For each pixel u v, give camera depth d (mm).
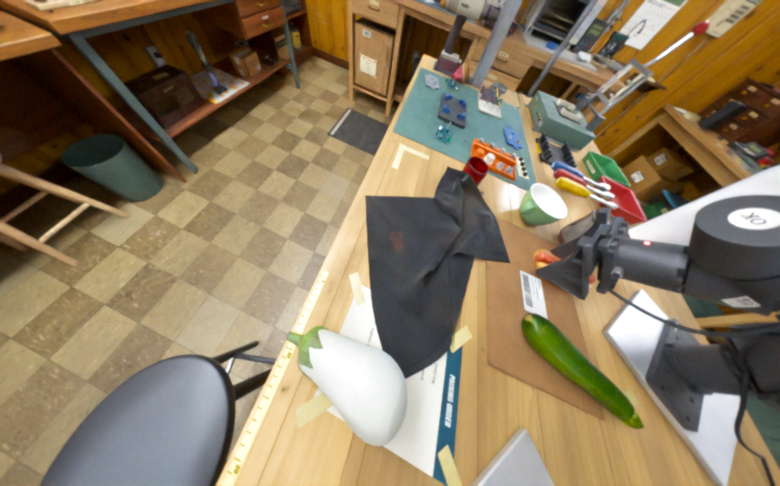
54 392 760
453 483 214
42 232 1022
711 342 1421
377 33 1700
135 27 1266
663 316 373
